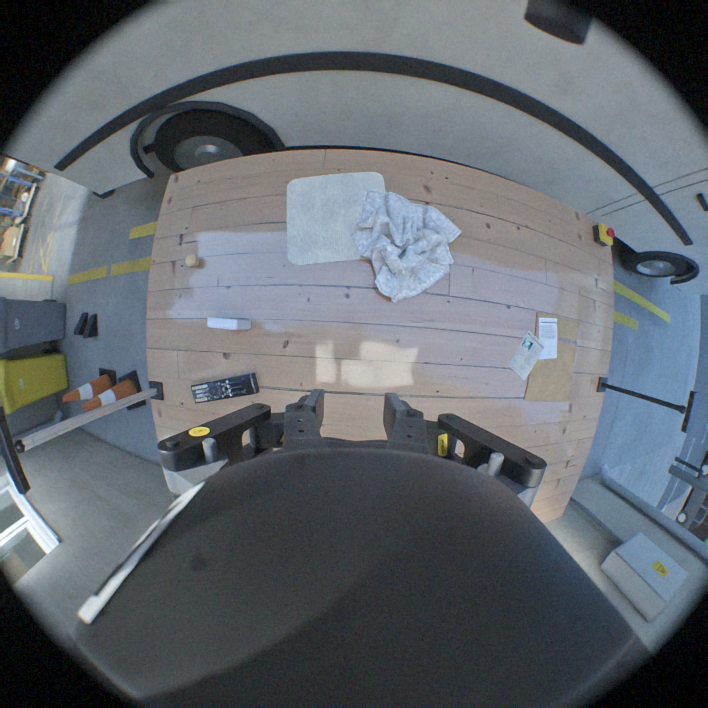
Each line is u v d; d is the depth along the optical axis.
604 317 0.611
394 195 0.511
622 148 0.321
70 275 1.188
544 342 0.614
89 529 0.585
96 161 0.476
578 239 0.570
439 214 0.534
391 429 0.125
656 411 1.549
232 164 0.522
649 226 0.614
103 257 1.202
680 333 1.415
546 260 0.582
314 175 0.540
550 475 0.693
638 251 0.913
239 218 0.552
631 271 1.305
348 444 0.082
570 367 0.628
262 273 0.577
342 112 0.636
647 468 1.693
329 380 0.620
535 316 0.607
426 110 0.581
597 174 0.547
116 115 0.294
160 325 0.586
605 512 1.048
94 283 1.228
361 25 0.228
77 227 1.115
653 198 0.415
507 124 0.533
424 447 0.065
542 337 0.611
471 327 0.608
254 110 0.576
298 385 0.620
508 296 0.598
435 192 0.553
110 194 0.837
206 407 0.625
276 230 0.562
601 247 0.572
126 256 1.220
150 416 1.401
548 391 0.637
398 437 0.076
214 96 0.442
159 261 0.557
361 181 0.543
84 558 0.406
